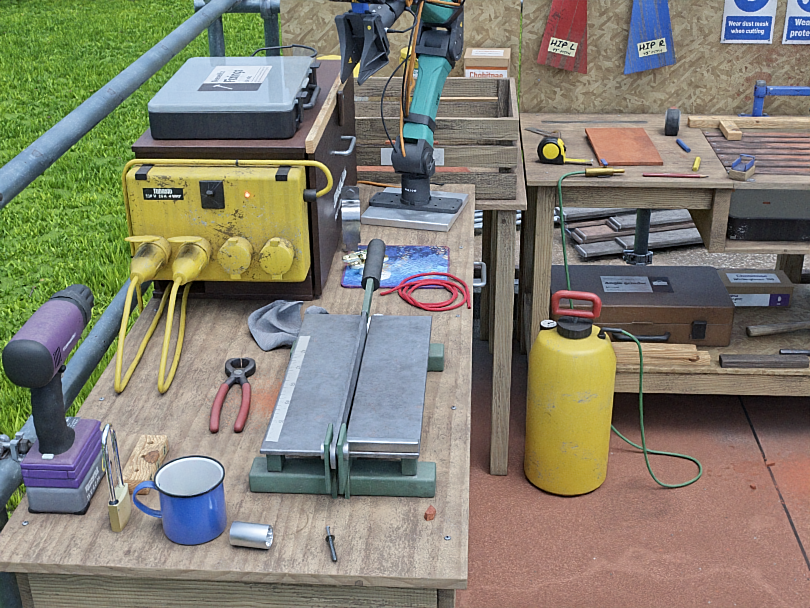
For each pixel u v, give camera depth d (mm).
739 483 2872
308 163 1803
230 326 1875
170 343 1820
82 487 1383
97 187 12459
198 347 1806
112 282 9861
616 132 2973
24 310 9542
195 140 1860
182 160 1819
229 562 1303
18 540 1344
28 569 1311
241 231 1827
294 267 1851
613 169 2711
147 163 1825
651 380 2971
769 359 2930
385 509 1395
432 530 1355
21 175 1699
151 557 1313
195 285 2003
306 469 1427
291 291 1956
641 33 3089
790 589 2490
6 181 1655
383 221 2287
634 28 3085
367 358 1609
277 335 1797
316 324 1713
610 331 2692
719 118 3087
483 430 3122
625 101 3221
